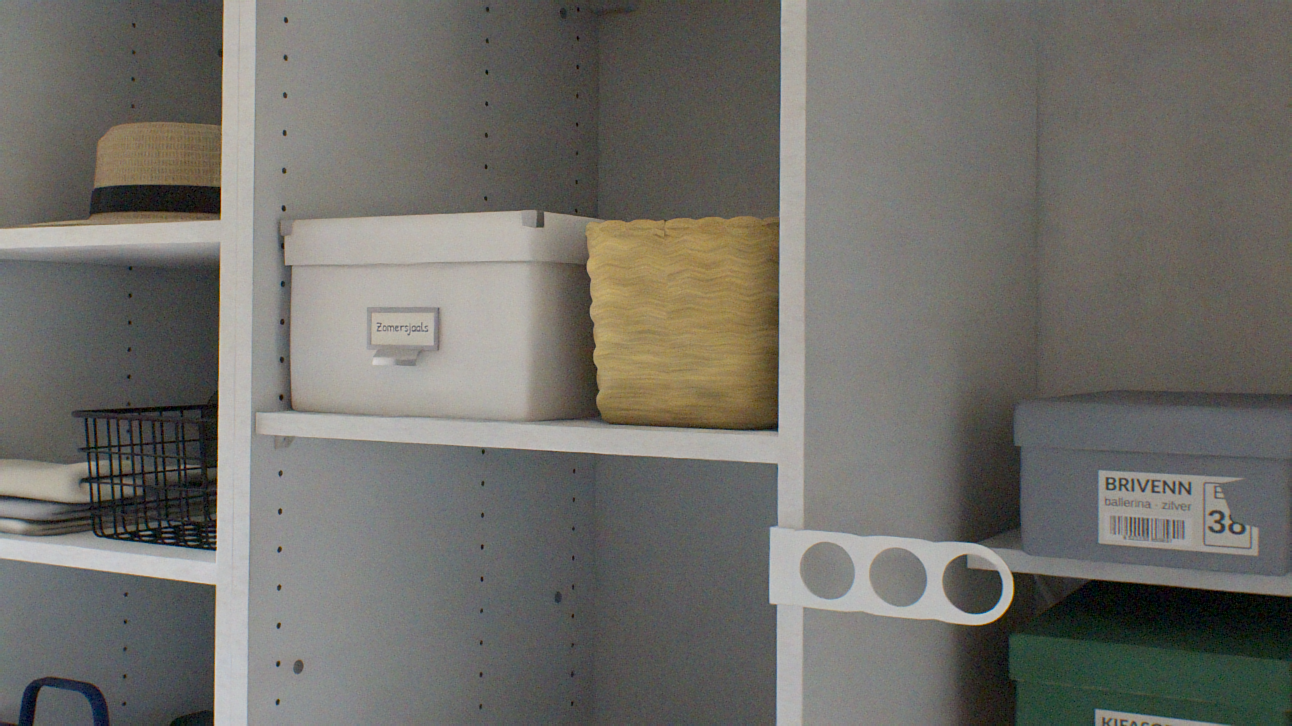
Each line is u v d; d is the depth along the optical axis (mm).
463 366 1208
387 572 1436
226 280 1299
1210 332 1448
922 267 1233
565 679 1703
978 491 1359
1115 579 1201
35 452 1718
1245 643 1172
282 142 1315
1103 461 1176
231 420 1293
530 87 1645
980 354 1365
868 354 1130
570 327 1222
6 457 1685
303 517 1337
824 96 1059
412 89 1470
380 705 1427
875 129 1143
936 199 1262
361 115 1405
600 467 1756
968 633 1333
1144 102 1483
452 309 1214
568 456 1709
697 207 1699
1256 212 1429
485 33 1574
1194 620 1266
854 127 1107
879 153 1150
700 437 1072
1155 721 1152
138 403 1846
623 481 1740
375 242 1250
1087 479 1182
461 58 1538
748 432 1079
